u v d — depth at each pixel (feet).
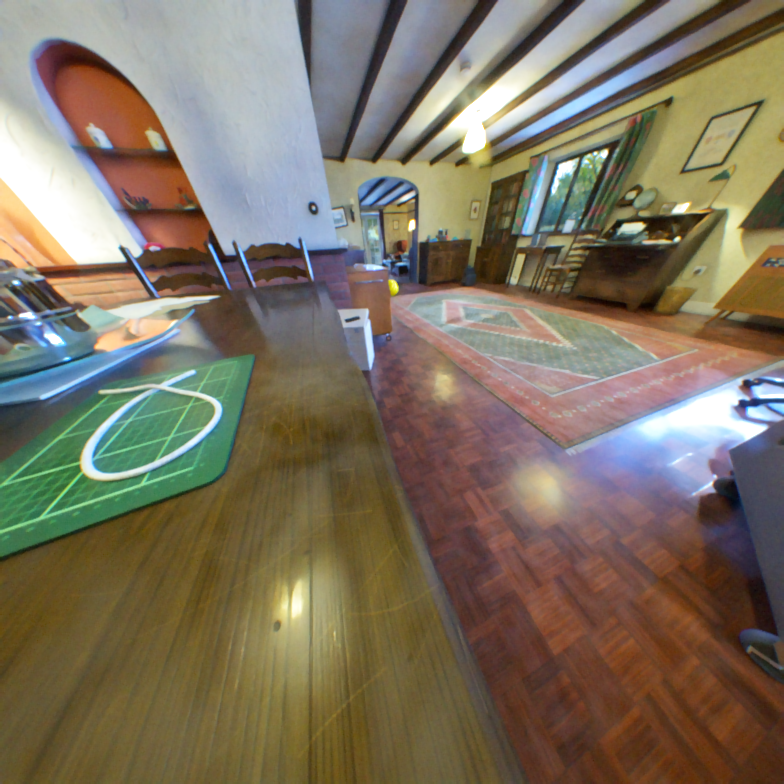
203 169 3.702
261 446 0.536
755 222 6.684
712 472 2.918
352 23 5.025
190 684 0.242
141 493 0.435
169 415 0.648
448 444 3.558
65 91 3.093
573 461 3.170
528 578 2.109
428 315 9.938
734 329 6.854
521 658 1.710
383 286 6.289
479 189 15.666
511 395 4.553
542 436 3.597
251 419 0.626
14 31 2.608
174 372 0.893
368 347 5.577
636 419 3.797
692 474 2.909
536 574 2.131
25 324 0.848
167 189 3.917
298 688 0.236
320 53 5.741
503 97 7.989
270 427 0.593
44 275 3.750
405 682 0.236
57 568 0.342
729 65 6.577
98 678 0.249
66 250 3.719
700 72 7.041
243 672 0.247
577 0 4.628
